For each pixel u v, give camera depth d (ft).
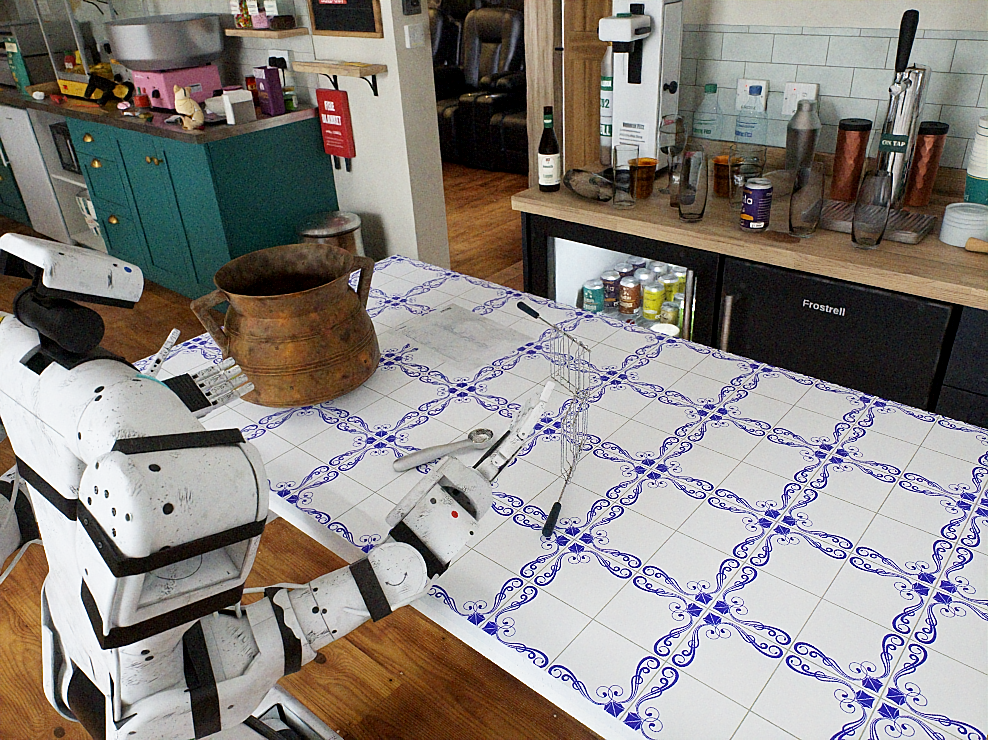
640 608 3.393
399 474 4.338
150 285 13.656
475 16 20.200
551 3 12.475
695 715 2.920
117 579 2.110
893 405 4.684
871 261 5.266
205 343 5.922
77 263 2.445
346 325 4.761
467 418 4.806
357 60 10.605
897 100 5.465
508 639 3.282
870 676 3.029
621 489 4.119
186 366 5.608
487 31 20.052
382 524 3.973
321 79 11.270
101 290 2.513
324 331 4.649
